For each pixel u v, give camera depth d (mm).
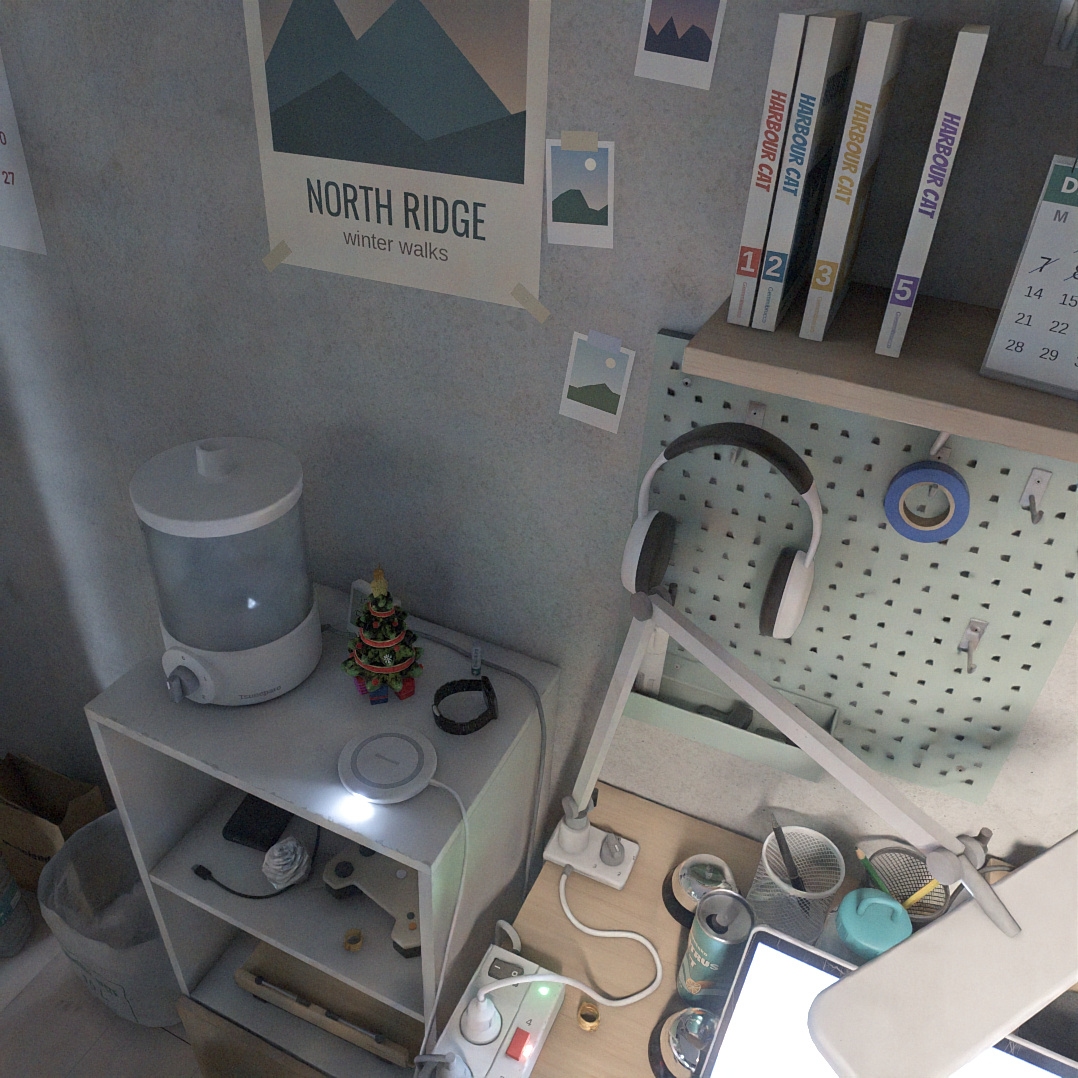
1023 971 449
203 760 868
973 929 469
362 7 732
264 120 826
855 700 855
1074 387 508
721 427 726
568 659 1012
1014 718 791
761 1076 707
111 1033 1483
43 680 1606
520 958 836
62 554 1361
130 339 1055
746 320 580
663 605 708
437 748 897
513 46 698
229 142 857
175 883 1061
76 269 1035
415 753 876
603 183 723
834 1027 422
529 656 1036
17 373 1183
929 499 725
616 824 1024
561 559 943
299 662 935
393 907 1013
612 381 811
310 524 1083
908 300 532
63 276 1051
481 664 1003
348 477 1015
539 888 949
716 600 866
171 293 990
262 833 1110
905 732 849
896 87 583
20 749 1813
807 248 630
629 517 880
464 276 821
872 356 551
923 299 651
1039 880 496
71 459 1227
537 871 1192
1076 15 515
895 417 515
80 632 1458
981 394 511
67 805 1661
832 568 795
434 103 749
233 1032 1193
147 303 1013
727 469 790
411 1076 1156
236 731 901
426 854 793
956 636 776
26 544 1393
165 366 1053
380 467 987
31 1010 1505
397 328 884
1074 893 490
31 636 1541
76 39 871
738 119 658
